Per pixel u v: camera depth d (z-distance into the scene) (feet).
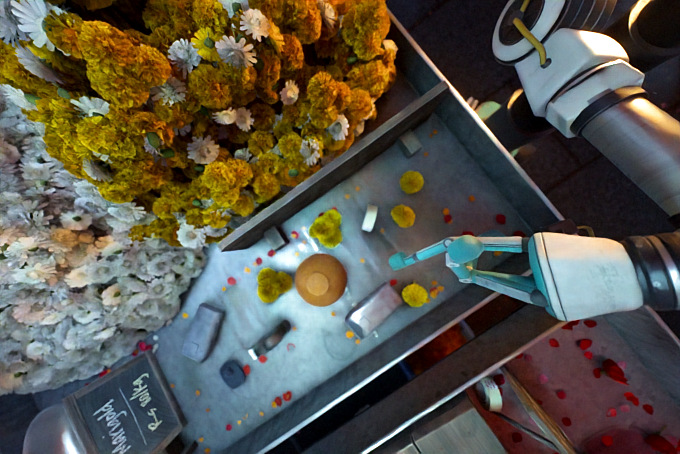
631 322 1.244
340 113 1.268
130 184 1.147
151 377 1.672
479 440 1.095
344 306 1.624
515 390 1.093
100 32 0.734
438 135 1.609
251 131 1.384
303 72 1.196
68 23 0.834
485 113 2.947
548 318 1.243
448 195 1.583
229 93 1.028
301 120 1.334
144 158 1.059
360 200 1.648
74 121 1.013
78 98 0.972
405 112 1.259
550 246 0.659
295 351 1.646
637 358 1.356
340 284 1.521
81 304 1.357
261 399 1.655
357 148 1.281
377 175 1.643
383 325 1.587
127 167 1.051
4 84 1.110
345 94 1.159
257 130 1.368
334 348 1.616
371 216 1.451
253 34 0.919
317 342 1.632
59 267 1.212
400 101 1.650
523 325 1.307
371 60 1.254
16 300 1.168
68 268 1.259
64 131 1.042
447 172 1.590
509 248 0.778
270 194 1.334
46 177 1.274
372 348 1.587
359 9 1.085
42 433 1.678
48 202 1.209
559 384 1.396
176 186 1.344
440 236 1.575
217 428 1.680
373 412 1.451
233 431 1.666
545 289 0.646
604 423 1.360
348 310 1.619
